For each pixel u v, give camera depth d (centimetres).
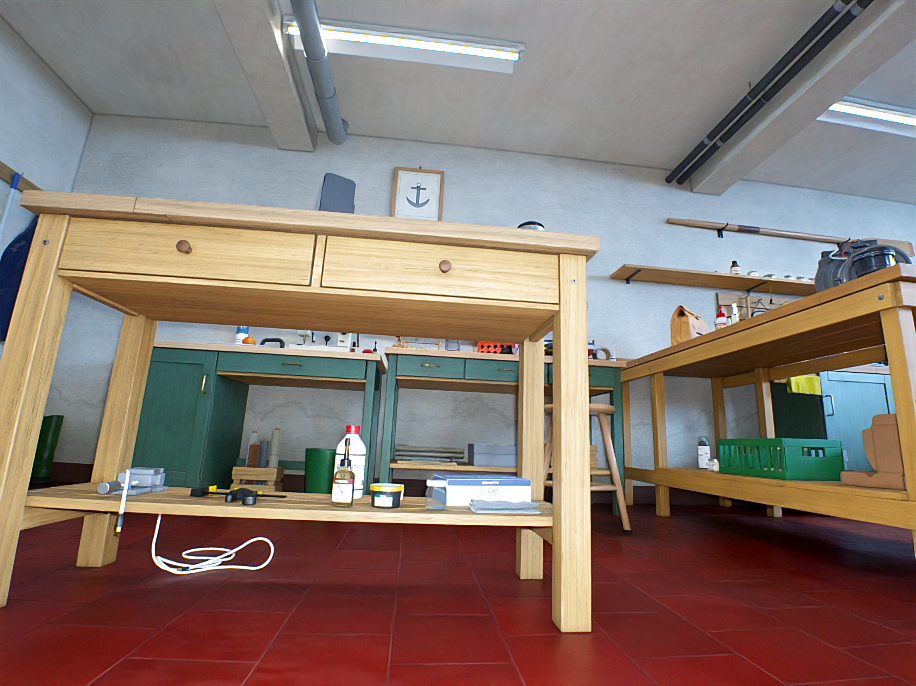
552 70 239.7
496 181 303.7
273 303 98.0
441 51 225.5
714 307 301.7
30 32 220.6
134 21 215.4
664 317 295.8
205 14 211.8
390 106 272.0
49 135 249.0
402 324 111.6
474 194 299.7
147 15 212.2
